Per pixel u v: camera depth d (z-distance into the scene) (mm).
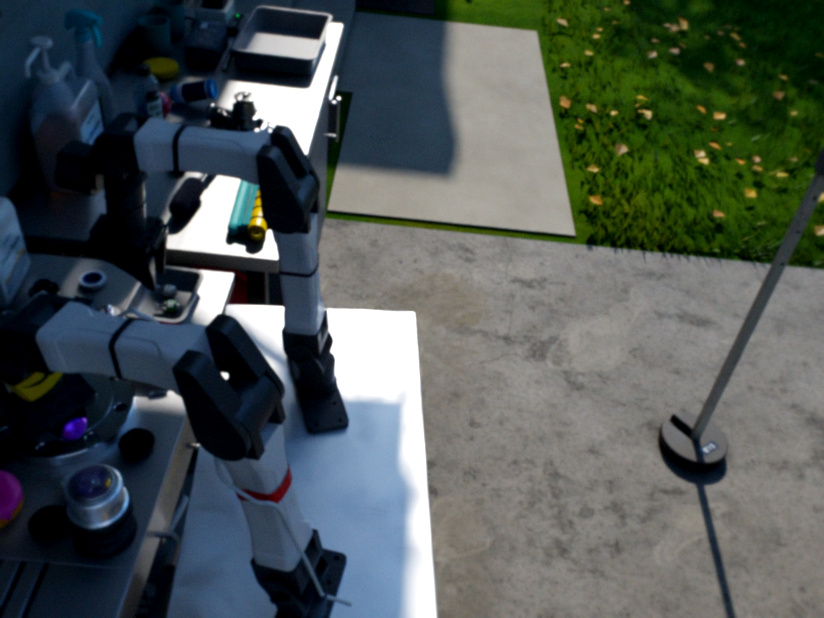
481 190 3607
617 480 2452
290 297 1252
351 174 3610
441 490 2365
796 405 2766
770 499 2450
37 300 899
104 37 2221
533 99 4343
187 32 2542
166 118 2125
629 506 2383
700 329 3027
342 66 4438
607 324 3000
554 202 3586
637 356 2882
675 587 2193
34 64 1819
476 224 3402
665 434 2553
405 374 1450
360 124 3963
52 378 942
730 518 2383
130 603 1158
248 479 891
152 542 1245
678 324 3037
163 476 1276
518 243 3339
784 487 2490
